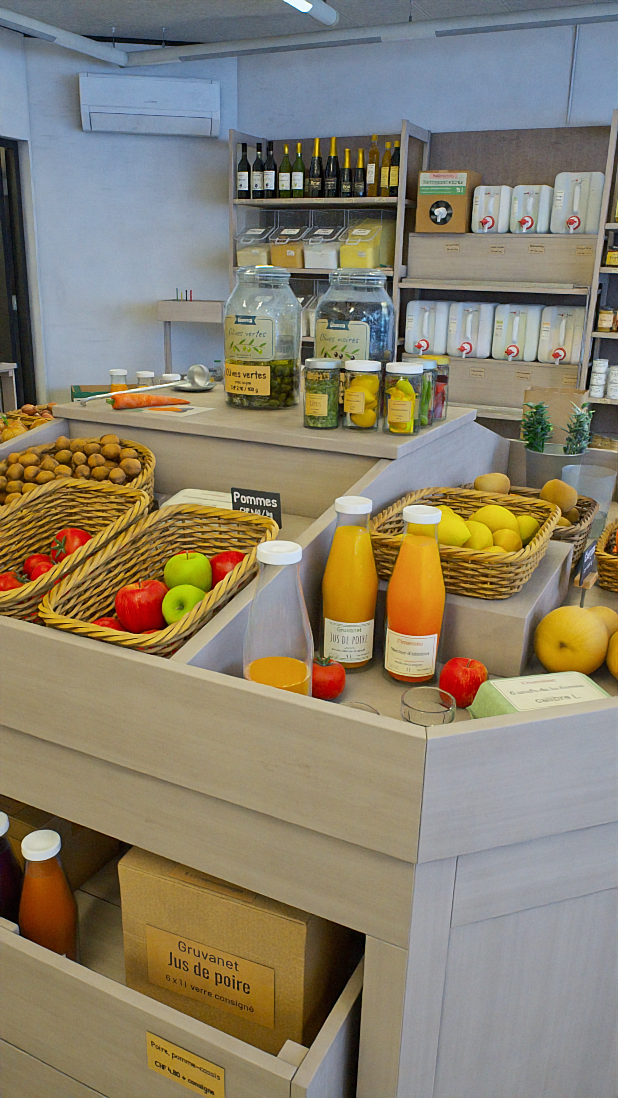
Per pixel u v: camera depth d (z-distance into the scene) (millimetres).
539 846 930
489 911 938
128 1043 1025
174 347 5467
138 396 1766
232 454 1630
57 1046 1098
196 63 4961
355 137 4768
